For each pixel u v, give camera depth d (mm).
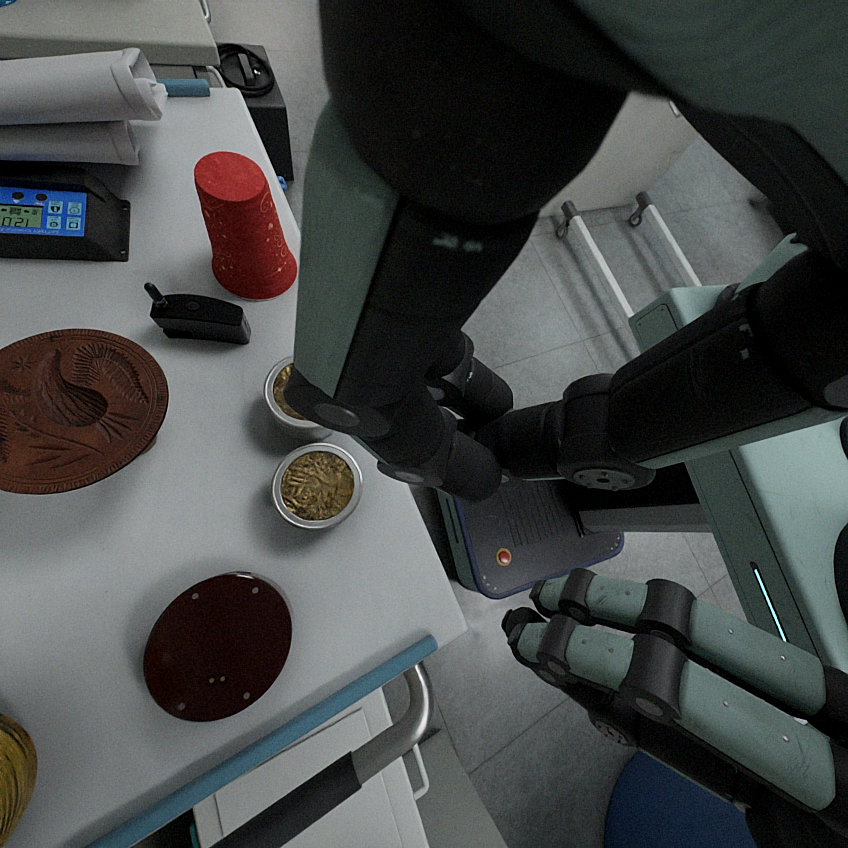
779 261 408
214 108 426
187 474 314
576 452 105
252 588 285
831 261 57
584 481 114
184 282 359
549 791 1179
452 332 53
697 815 1020
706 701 142
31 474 215
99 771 250
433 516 1326
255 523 318
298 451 301
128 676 267
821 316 56
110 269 344
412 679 380
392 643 321
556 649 177
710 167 2545
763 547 413
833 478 447
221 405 337
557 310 1775
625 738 204
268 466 333
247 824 312
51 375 234
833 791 123
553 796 1178
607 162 1719
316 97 1733
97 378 239
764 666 151
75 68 279
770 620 419
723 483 442
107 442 230
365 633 317
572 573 212
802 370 60
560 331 1742
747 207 2531
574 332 1765
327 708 285
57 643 262
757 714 138
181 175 390
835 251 52
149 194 375
